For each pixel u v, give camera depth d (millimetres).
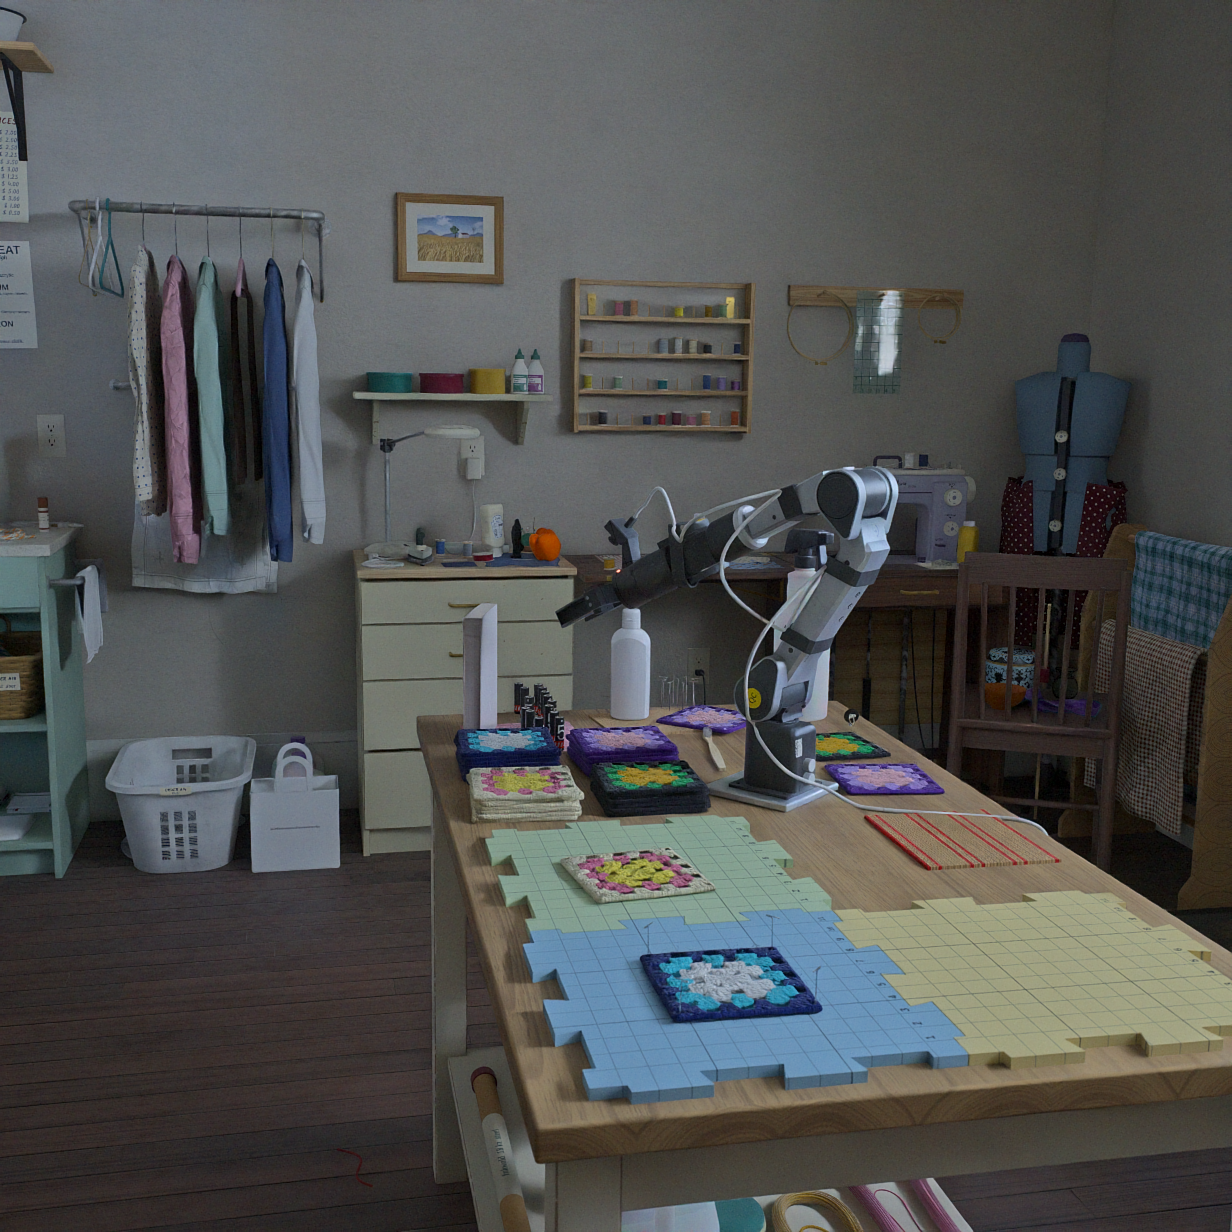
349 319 3991
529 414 4143
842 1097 1067
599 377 4167
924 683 4499
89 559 3877
